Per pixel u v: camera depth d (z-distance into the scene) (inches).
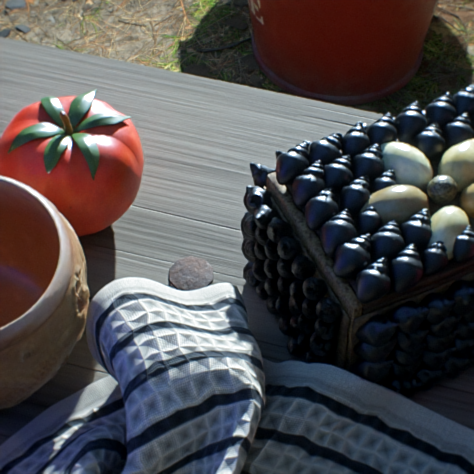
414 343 18.95
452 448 19.32
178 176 22.88
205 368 17.93
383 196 19.14
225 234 22.11
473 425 19.88
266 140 23.39
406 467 19.25
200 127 23.58
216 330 18.94
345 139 19.88
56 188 20.71
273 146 23.31
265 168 20.28
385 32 63.25
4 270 21.08
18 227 20.72
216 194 22.63
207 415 17.91
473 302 18.84
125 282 19.27
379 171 19.60
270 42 65.93
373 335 18.51
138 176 21.48
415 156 19.58
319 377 19.14
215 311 19.42
